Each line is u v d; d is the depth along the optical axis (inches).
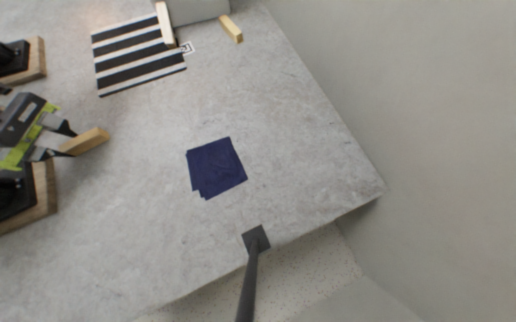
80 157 16.63
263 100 18.02
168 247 14.03
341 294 34.71
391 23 11.87
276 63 19.45
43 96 18.93
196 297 36.26
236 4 22.57
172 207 14.98
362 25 13.87
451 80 10.19
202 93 18.49
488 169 10.34
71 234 14.53
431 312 21.19
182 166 16.08
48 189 15.17
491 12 7.88
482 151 10.24
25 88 19.33
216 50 20.27
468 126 10.36
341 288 36.06
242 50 20.16
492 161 10.01
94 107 18.32
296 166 15.78
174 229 14.43
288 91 18.27
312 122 17.09
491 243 11.86
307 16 19.46
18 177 14.82
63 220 14.89
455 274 15.63
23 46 19.51
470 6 8.37
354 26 14.57
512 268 11.33
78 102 18.57
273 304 35.54
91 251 14.09
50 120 14.25
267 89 18.42
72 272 13.67
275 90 18.35
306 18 19.76
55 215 15.04
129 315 12.72
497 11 7.72
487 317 14.48
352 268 37.09
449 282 16.65
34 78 19.45
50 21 22.54
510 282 11.78
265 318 34.87
